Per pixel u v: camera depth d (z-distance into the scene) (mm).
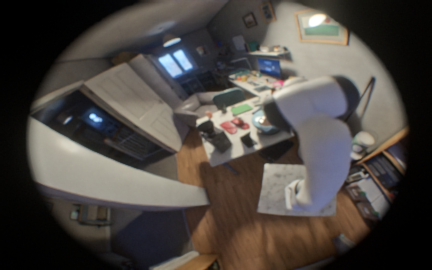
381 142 454
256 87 1413
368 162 493
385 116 357
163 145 1896
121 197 440
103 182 398
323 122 141
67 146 289
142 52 2037
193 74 3307
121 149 1919
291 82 232
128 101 1230
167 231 1136
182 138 2265
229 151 889
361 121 615
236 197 1245
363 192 463
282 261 504
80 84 630
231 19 1037
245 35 1228
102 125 4504
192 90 3500
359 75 405
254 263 578
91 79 715
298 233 690
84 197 300
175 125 2102
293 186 480
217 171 1587
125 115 1208
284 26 595
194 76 3180
